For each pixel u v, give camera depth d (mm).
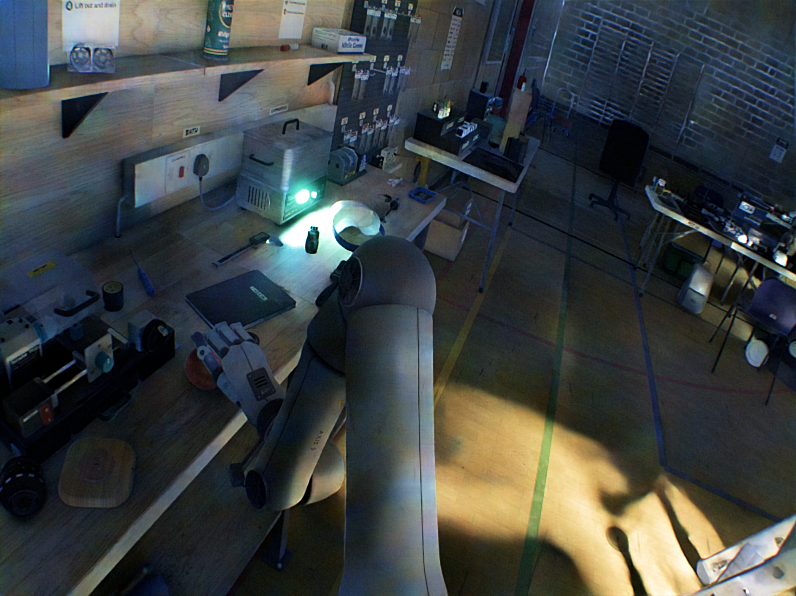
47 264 714
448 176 5027
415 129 3111
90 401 730
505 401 2499
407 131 3290
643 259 5012
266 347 975
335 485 646
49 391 630
